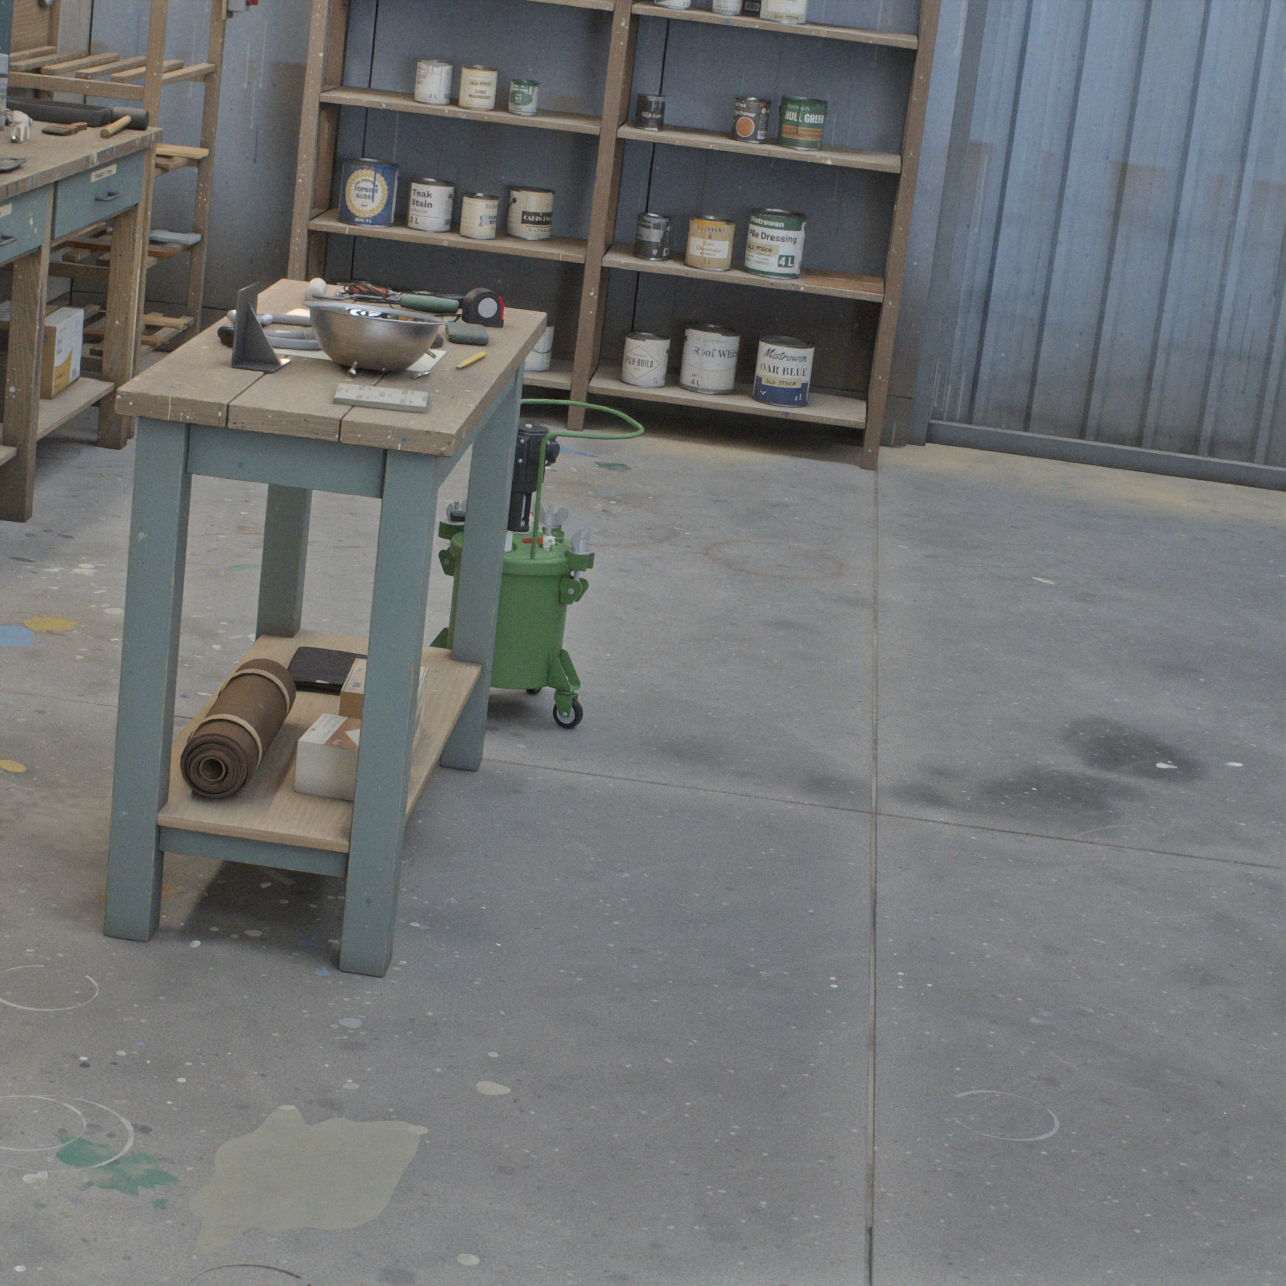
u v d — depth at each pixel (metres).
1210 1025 4.598
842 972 4.646
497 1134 3.914
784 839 5.253
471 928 4.645
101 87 7.609
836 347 8.943
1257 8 8.781
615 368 8.973
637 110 8.527
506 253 8.555
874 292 8.496
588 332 8.596
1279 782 5.967
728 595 6.953
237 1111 3.885
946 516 8.124
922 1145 4.036
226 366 4.409
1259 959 4.921
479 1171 3.798
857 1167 3.942
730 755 5.710
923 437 9.095
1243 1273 3.749
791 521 7.824
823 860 5.166
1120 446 9.145
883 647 6.651
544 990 4.429
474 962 4.506
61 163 6.610
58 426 7.147
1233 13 8.792
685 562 7.227
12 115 7.256
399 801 4.318
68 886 4.609
